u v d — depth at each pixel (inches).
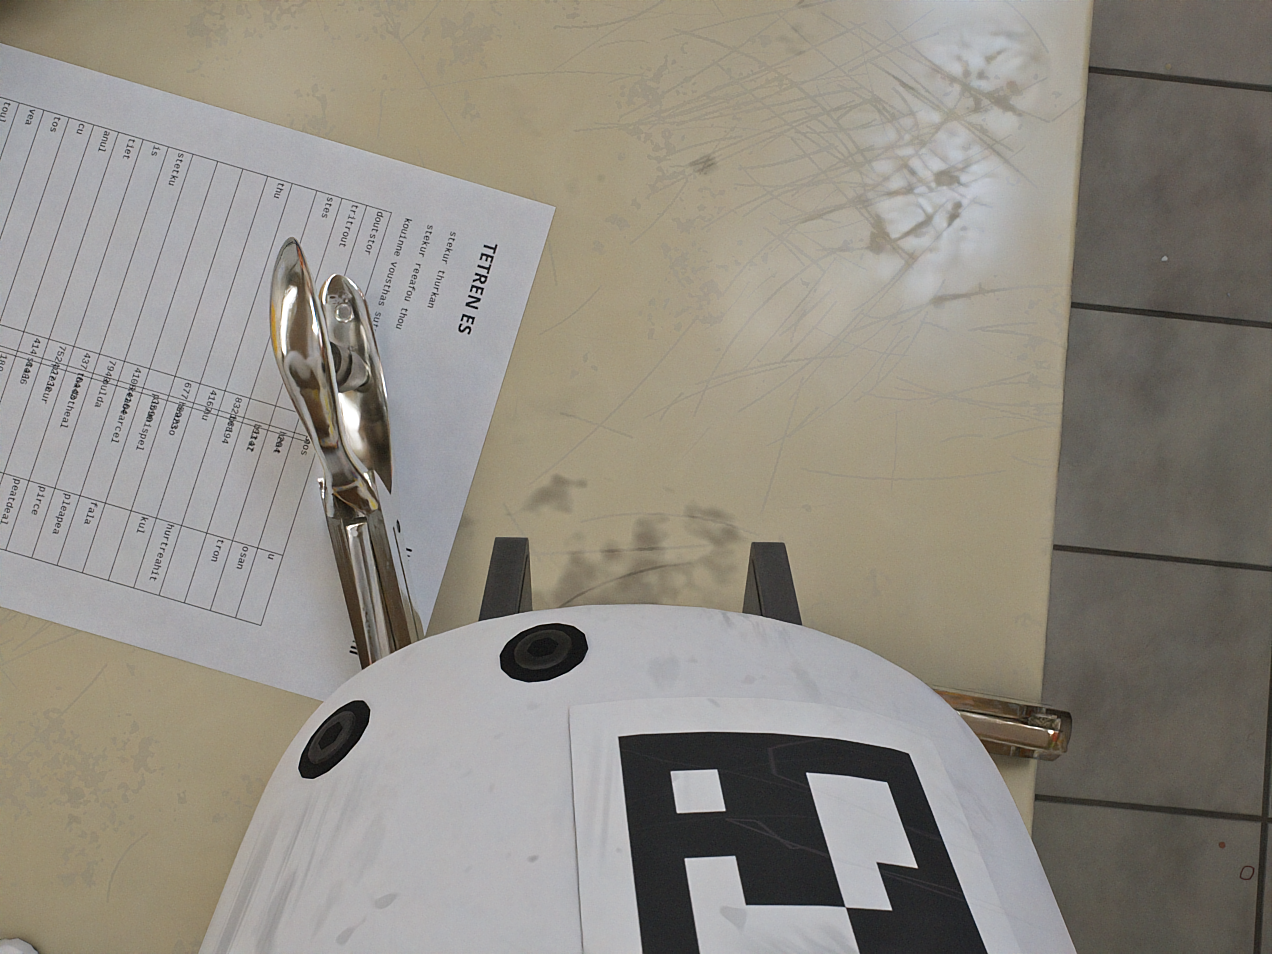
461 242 11.08
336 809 2.72
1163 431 43.10
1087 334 43.29
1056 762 42.16
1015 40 11.36
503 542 4.38
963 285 11.17
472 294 11.05
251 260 11.02
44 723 10.69
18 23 11.14
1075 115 11.32
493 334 11.02
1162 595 42.67
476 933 2.22
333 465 9.24
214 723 10.72
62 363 10.91
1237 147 43.93
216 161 11.08
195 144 11.08
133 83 11.11
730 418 11.03
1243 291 43.55
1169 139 43.89
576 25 11.26
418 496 10.90
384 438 10.61
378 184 11.10
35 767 10.66
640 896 2.26
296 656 10.77
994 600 10.97
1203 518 42.91
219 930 2.68
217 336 10.96
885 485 11.02
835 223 11.19
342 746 2.94
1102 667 42.44
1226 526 42.91
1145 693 42.41
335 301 10.59
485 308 11.04
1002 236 11.22
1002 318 11.16
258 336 10.97
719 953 2.15
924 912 2.38
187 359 10.94
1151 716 42.35
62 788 10.65
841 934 2.24
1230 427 43.17
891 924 2.31
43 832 10.62
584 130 11.19
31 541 10.79
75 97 11.09
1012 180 11.26
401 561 10.10
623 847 2.37
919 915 2.37
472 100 11.19
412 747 2.78
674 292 11.10
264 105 11.14
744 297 11.12
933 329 11.14
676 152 11.20
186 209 11.04
